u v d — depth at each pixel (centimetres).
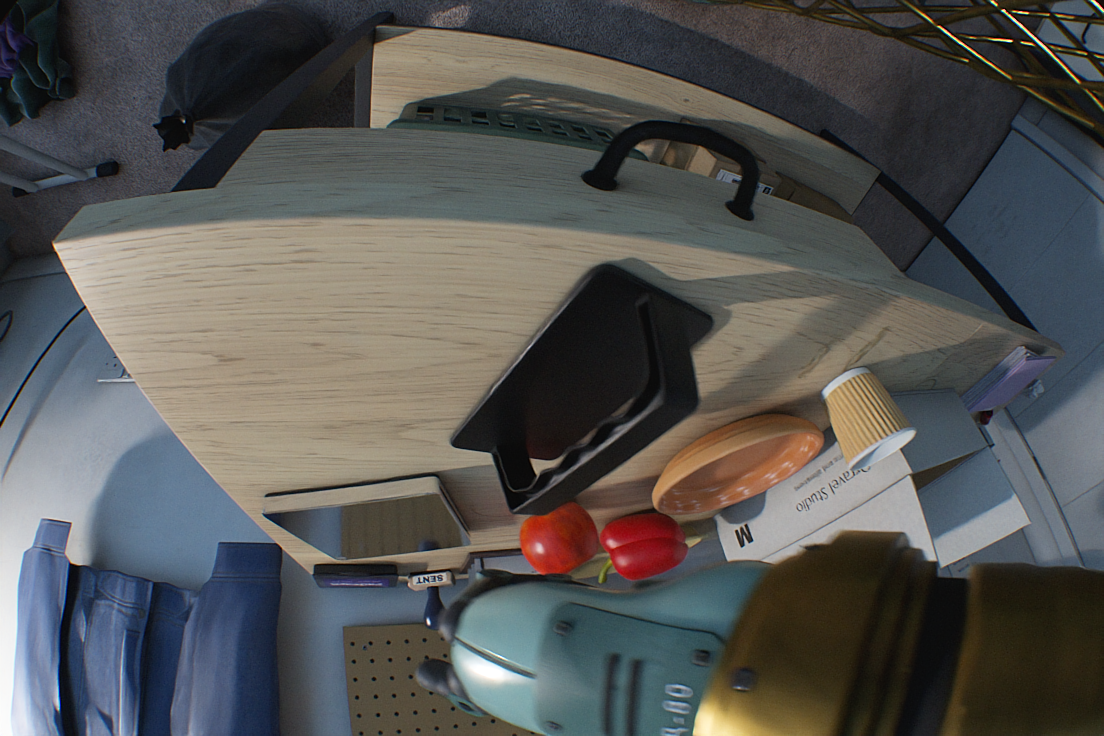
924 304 23.5
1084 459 79.1
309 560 41.4
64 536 36.5
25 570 31.4
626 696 7.2
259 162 16.6
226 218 11.3
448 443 25.8
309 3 54.3
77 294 66.6
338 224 12.8
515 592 10.2
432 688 12.9
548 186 20.2
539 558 33.9
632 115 67.1
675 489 38.7
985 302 118.6
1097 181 62.6
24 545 35.8
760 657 5.2
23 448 43.9
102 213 10.1
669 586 8.6
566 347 19.9
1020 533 98.6
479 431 24.5
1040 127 78.7
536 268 16.3
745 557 49.5
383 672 47.0
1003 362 37.8
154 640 36.3
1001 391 41.0
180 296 12.9
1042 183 85.3
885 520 30.1
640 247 16.3
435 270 15.4
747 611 6.3
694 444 31.9
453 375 20.6
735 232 18.9
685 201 23.5
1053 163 78.5
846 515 34.9
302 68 28.7
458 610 10.8
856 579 5.0
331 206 12.8
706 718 5.5
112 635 33.1
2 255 57.3
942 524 41.0
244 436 21.0
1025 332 35.2
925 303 23.5
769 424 28.9
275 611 45.1
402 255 14.5
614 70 59.7
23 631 25.7
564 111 64.8
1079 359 81.8
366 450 24.7
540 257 15.9
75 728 23.1
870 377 27.9
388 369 19.3
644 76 61.1
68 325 61.4
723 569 8.3
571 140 55.9
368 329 17.0
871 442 25.7
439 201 14.2
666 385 16.2
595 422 26.3
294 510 26.4
